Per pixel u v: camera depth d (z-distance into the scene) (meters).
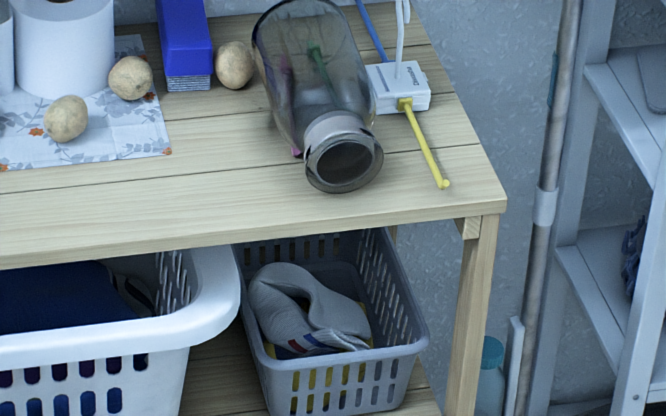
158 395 1.975
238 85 1.981
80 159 1.884
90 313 2.056
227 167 1.886
